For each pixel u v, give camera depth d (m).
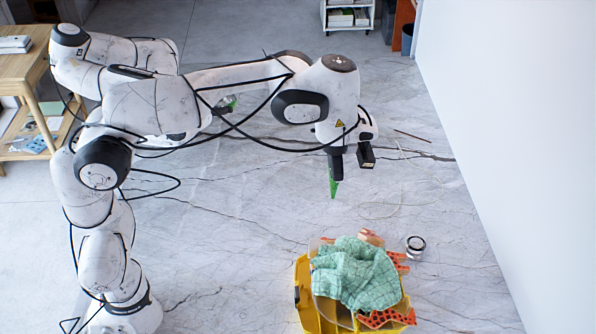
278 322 1.456
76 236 2.808
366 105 2.238
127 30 4.602
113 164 0.957
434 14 2.175
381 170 1.925
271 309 1.487
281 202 1.808
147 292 1.374
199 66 2.501
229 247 1.660
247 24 4.656
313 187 1.862
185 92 0.953
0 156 3.076
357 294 1.381
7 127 3.368
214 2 5.013
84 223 1.116
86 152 0.948
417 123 2.137
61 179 1.038
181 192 1.852
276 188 1.861
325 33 4.507
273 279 1.565
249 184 1.878
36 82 2.858
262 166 1.951
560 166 1.211
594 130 1.072
